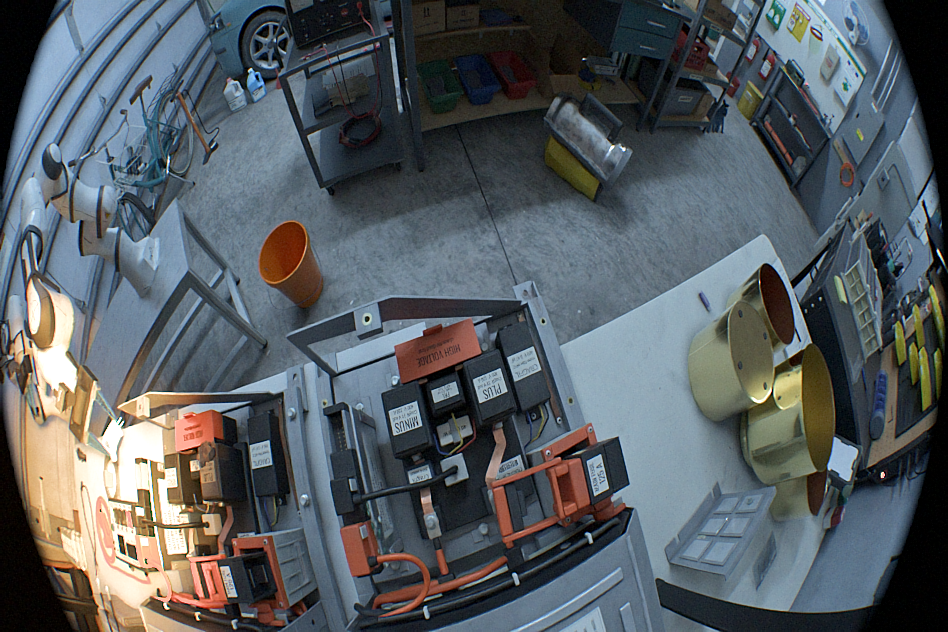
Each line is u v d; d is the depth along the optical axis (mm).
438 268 1404
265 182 1610
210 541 281
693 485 388
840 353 363
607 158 1344
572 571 204
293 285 1115
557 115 1396
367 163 1499
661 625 194
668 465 405
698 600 220
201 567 194
